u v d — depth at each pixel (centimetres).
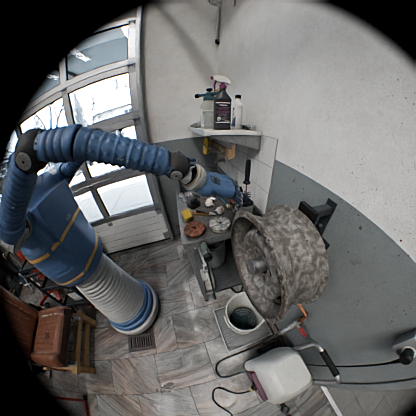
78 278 50.1
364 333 34.4
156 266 164.1
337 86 24.5
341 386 40.5
